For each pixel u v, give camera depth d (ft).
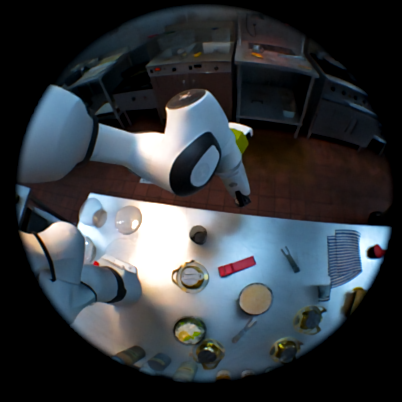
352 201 5.098
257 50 4.480
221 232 2.175
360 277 1.625
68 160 0.496
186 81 5.232
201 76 4.996
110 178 6.480
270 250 2.011
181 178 0.905
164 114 6.645
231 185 1.464
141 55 6.586
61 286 0.847
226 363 1.413
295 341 1.432
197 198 5.745
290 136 6.603
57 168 0.458
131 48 6.188
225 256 2.038
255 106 6.345
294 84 6.744
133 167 1.104
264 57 4.416
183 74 5.002
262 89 6.992
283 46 5.121
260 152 6.342
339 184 5.455
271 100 6.571
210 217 2.276
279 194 5.536
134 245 2.189
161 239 2.200
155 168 0.953
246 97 6.660
